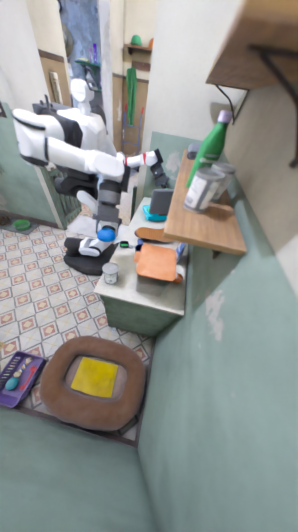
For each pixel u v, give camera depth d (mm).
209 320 473
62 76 1576
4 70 994
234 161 665
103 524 392
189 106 926
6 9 920
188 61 799
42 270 1639
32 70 1155
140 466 687
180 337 682
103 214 587
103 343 1121
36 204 1846
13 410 882
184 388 505
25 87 1142
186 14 700
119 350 1089
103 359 1126
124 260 882
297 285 240
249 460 232
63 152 464
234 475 248
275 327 253
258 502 204
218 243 384
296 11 143
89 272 1598
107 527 387
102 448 747
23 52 1067
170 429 518
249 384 270
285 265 271
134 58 2572
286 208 306
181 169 737
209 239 390
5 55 977
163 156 1159
